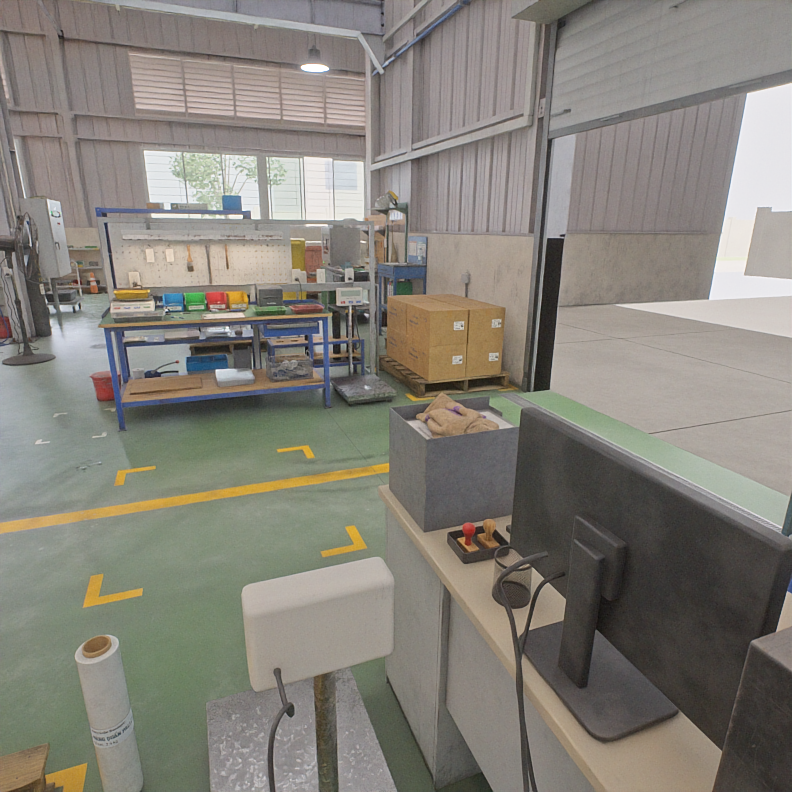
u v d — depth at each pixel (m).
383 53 7.602
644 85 3.468
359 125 13.938
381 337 7.550
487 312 4.897
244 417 4.345
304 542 2.633
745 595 0.630
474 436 1.343
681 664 0.729
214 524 2.785
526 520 1.054
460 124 6.172
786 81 2.671
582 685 0.892
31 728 1.649
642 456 3.667
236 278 4.671
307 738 1.505
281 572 2.403
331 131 13.684
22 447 3.723
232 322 4.111
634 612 0.803
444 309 4.795
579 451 0.884
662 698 0.878
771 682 0.516
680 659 0.730
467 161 6.116
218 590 2.281
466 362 4.975
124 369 4.478
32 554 2.518
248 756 1.452
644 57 3.447
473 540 1.336
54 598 2.223
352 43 13.415
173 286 4.622
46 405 4.591
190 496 3.069
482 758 1.213
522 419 1.031
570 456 0.907
